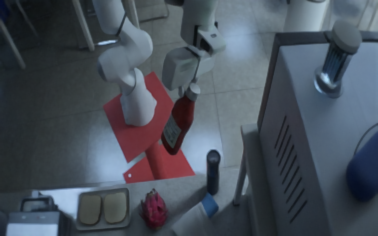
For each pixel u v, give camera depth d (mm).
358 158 318
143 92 1202
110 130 2245
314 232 368
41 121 2341
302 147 404
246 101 2300
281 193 527
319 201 349
